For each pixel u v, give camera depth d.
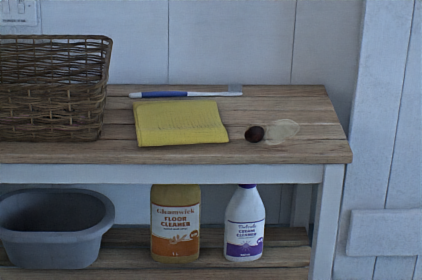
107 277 1.493
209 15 1.497
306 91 1.528
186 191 1.465
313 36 1.518
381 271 1.627
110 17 1.495
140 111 1.414
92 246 1.495
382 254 1.583
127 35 1.511
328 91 1.569
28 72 1.491
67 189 1.581
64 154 1.296
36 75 1.492
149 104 1.441
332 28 1.512
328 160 1.310
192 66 1.540
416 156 1.509
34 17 1.481
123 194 1.662
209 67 1.542
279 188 1.663
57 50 1.479
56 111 1.302
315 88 1.541
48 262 1.496
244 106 1.466
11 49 1.518
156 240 1.511
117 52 1.525
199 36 1.514
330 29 1.513
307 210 1.638
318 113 1.442
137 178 1.335
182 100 1.465
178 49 1.525
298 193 1.620
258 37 1.517
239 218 1.494
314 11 1.497
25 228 1.582
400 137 1.490
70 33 1.506
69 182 1.336
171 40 1.516
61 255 1.484
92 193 1.569
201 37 1.515
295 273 1.509
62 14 1.490
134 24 1.501
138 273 1.505
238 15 1.498
